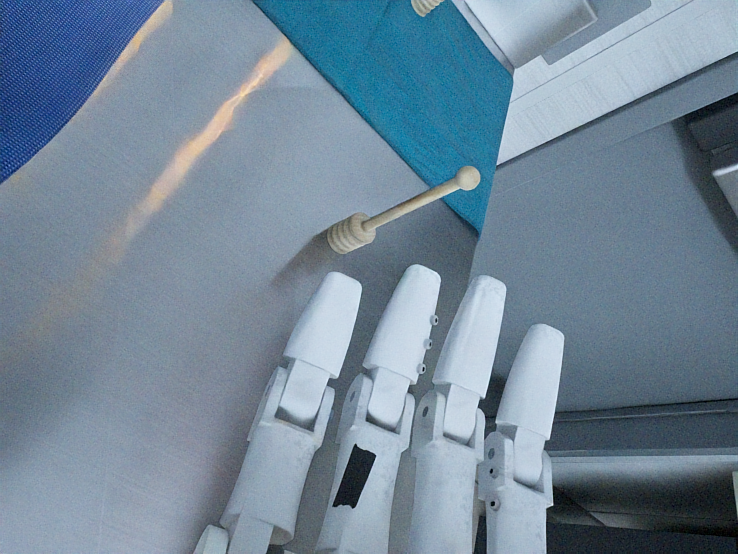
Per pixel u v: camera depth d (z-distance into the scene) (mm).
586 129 669
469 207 449
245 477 100
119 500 211
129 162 252
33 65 232
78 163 236
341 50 389
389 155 396
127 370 226
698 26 550
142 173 255
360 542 99
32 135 224
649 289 1027
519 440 131
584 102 654
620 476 1523
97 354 220
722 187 734
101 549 202
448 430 127
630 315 1105
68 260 222
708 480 1376
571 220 947
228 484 243
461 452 122
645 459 1388
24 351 202
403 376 126
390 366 124
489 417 1715
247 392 262
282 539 100
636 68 602
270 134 320
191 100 287
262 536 93
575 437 1470
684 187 825
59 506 197
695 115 710
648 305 1065
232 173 292
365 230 315
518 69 645
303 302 302
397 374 126
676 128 753
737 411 1219
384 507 106
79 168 235
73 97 241
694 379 1217
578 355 1280
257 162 307
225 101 303
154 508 219
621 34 579
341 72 382
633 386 1317
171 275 252
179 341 245
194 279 259
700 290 989
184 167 272
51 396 204
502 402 138
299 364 116
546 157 720
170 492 225
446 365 134
